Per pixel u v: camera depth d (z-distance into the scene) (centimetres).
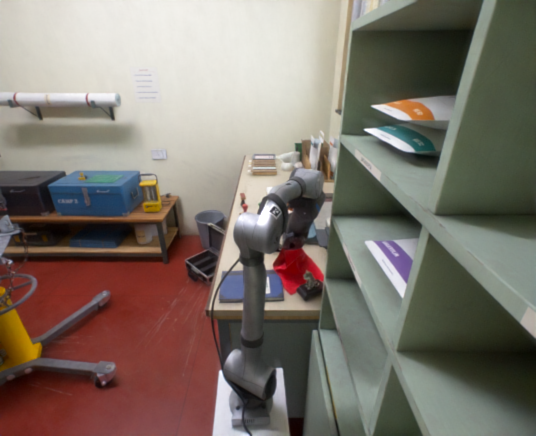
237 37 218.0
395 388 39.7
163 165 261.1
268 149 255.2
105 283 226.6
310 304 93.9
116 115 242.1
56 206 228.3
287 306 93.1
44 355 169.9
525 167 26.1
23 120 243.7
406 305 33.8
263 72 228.5
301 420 138.8
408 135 46.1
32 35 217.3
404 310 34.3
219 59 224.4
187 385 153.8
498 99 23.6
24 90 233.7
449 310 33.5
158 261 253.0
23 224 256.3
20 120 243.7
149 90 233.4
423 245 30.1
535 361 35.6
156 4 208.9
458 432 28.6
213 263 247.7
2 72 228.2
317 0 208.1
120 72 228.0
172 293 217.1
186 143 252.7
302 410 118.9
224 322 96.7
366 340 60.9
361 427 63.4
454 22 45.1
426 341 35.7
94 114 241.7
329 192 178.1
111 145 253.1
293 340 101.1
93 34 216.8
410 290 32.9
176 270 241.9
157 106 239.2
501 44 22.0
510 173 26.4
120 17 212.2
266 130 248.1
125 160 259.0
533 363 35.4
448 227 26.1
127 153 256.2
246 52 222.4
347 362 57.0
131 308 203.1
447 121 40.5
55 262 251.0
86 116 242.4
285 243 89.6
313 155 191.0
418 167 41.9
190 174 264.9
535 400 31.5
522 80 23.0
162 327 188.4
